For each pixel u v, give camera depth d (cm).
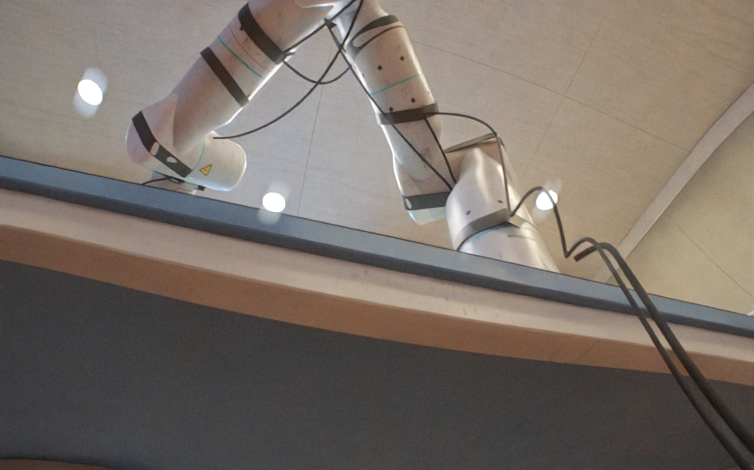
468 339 28.7
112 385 44.2
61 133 191.2
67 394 47.0
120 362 40.2
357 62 59.1
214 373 40.4
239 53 49.3
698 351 31.5
